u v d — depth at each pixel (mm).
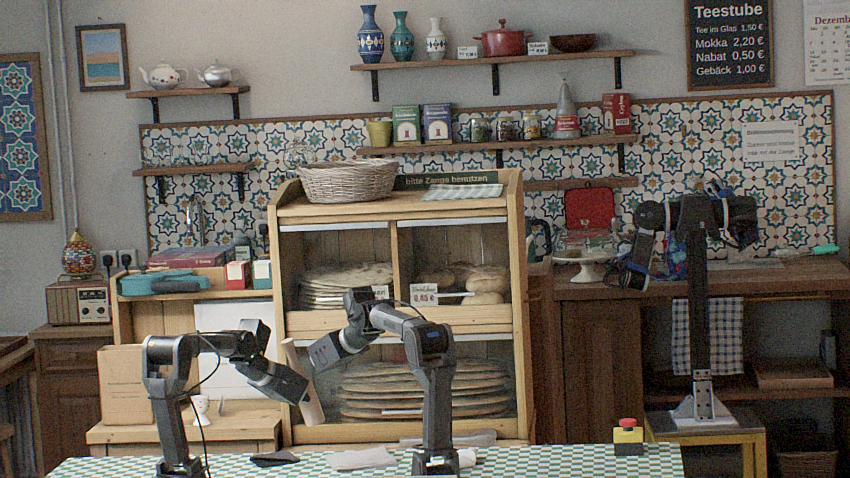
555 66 6507
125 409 4443
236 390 4689
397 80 6581
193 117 6689
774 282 5920
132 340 4777
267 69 6631
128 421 4446
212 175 6701
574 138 6388
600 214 6500
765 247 6500
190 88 6637
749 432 5601
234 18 6619
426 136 6471
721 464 6196
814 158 6435
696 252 5674
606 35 6470
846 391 5988
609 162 6522
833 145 6415
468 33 6527
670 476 3792
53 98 6704
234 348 3614
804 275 6010
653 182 6514
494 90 6539
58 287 6401
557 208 6568
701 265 5688
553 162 6546
